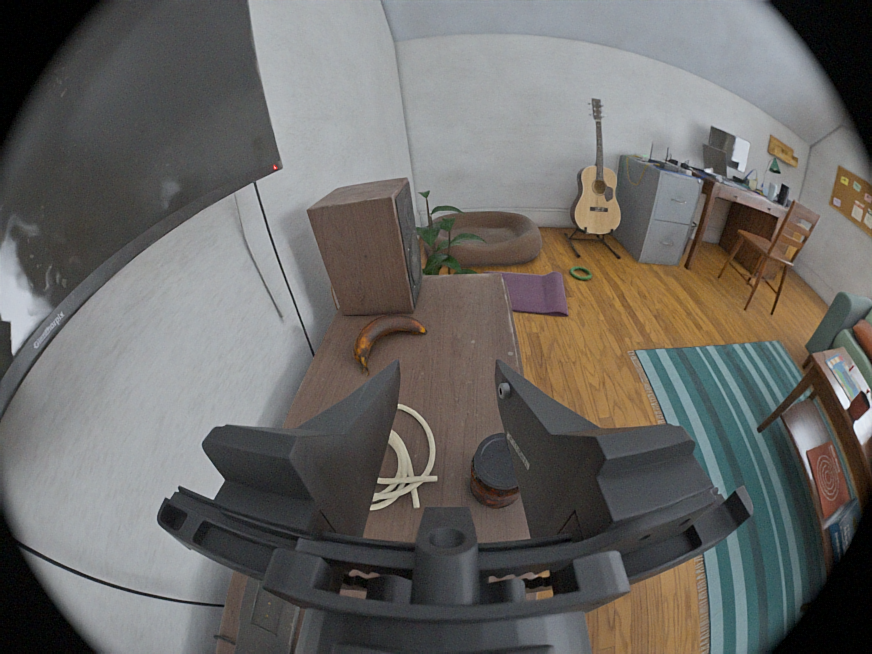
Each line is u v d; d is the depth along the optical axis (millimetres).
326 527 56
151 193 180
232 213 410
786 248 1164
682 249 1556
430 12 1076
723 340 1060
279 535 50
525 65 1374
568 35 1125
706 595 322
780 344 911
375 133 1161
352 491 74
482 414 447
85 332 158
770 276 1403
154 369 264
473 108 1658
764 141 1049
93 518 113
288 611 212
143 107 130
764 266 986
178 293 310
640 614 380
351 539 53
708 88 1021
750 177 1368
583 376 1073
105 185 121
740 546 375
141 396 237
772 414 573
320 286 761
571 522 52
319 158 698
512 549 51
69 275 101
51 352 109
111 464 168
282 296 585
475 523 318
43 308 76
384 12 1055
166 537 212
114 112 99
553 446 66
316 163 686
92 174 102
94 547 94
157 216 195
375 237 531
